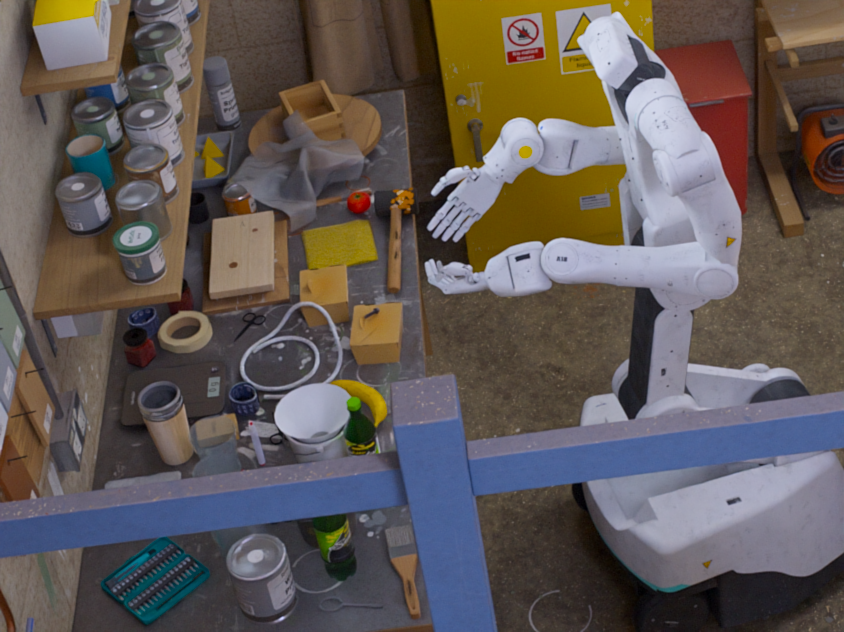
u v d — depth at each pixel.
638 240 3.495
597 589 4.093
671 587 3.744
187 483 1.522
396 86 5.135
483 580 1.582
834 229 5.038
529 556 4.204
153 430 3.282
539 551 4.212
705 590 3.932
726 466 3.941
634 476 3.956
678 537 3.690
